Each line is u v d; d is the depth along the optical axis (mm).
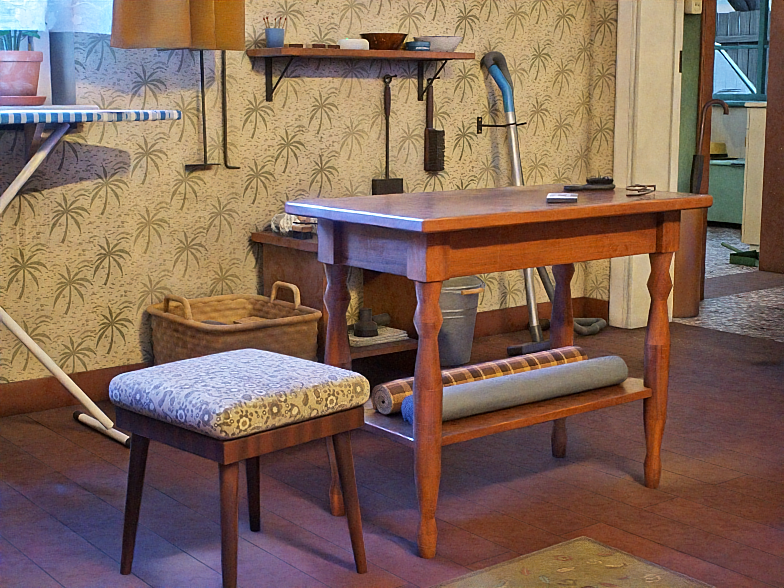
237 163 3717
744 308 5048
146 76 3490
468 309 3961
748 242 6593
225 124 3653
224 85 3634
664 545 2391
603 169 4633
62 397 3449
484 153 4351
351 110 3960
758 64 8373
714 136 8669
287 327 3345
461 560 2316
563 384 2588
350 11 3906
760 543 2400
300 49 3570
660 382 2684
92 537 2435
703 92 5055
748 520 2530
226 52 3643
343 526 2500
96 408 3109
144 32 3147
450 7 4165
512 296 4535
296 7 3776
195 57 3580
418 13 4081
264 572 2258
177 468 2888
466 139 4289
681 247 4787
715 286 5628
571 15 4536
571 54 4563
